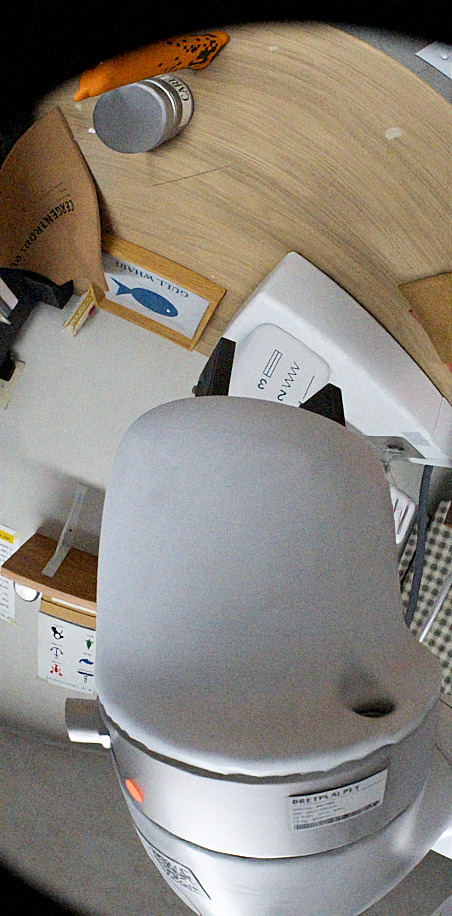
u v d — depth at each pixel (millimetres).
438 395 343
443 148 51
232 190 136
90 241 169
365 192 115
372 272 203
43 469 425
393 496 377
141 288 319
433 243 139
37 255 160
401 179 91
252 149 87
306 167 102
